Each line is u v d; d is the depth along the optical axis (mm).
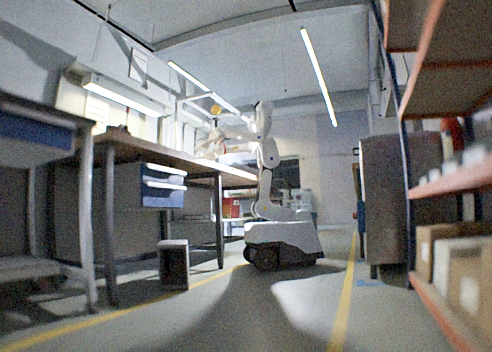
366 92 8073
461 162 736
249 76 7377
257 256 2231
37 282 1549
